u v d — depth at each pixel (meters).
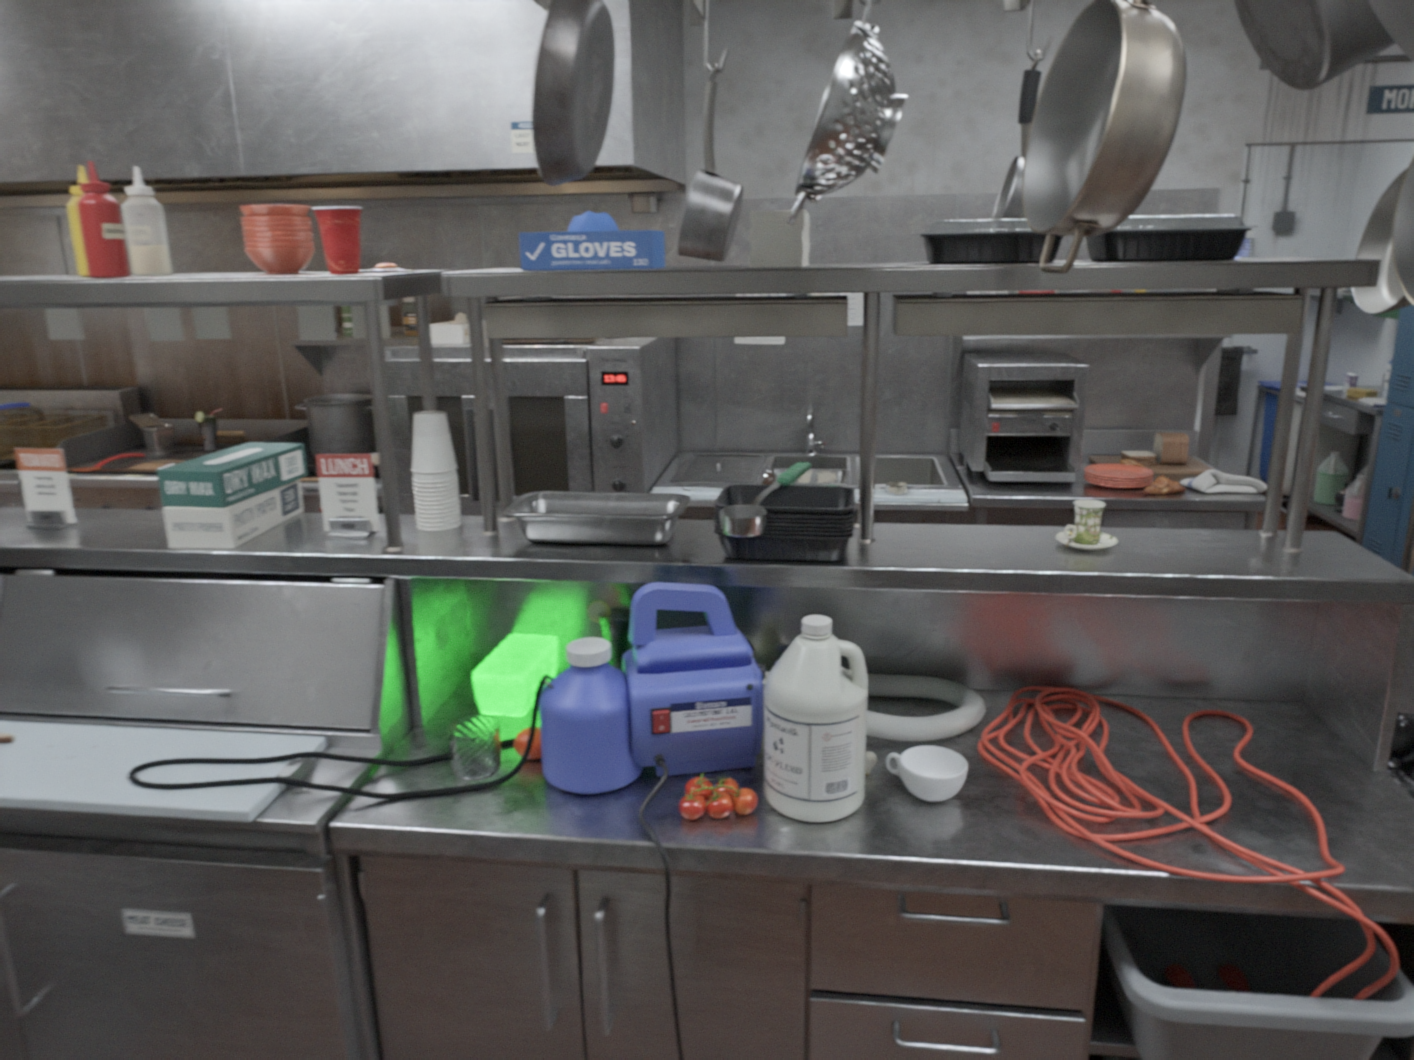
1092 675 1.953
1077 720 1.858
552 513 1.799
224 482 1.831
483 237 4.354
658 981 1.638
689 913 1.597
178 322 2.075
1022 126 1.914
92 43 3.240
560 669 2.098
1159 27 1.222
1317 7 1.488
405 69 3.136
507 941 1.656
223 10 3.160
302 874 1.595
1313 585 1.595
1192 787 1.608
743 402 4.396
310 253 1.878
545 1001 1.619
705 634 1.669
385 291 1.684
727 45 4.034
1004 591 1.662
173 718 1.803
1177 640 1.913
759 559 1.729
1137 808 1.549
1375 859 1.430
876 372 1.745
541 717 1.633
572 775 1.611
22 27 3.256
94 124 3.308
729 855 1.486
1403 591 1.579
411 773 1.710
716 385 4.392
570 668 1.637
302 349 4.340
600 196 4.238
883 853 1.463
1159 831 1.488
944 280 1.655
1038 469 3.730
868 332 1.726
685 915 1.599
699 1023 1.649
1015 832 1.510
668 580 1.733
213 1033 1.705
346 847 1.570
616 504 1.933
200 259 4.546
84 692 1.832
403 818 1.574
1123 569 1.649
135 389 4.691
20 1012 1.691
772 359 4.331
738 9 3.995
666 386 4.129
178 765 1.667
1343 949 1.595
